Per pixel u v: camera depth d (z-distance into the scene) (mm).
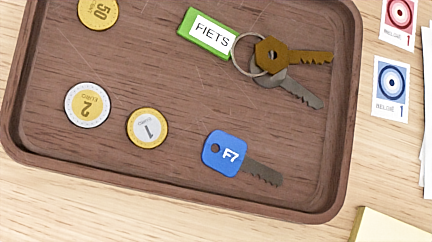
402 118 343
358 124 342
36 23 339
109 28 342
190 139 331
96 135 330
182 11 345
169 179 326
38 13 339
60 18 342
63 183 331
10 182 330
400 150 340
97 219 328
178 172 328
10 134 324
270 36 337
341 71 338
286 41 344
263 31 344
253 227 329
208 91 337
